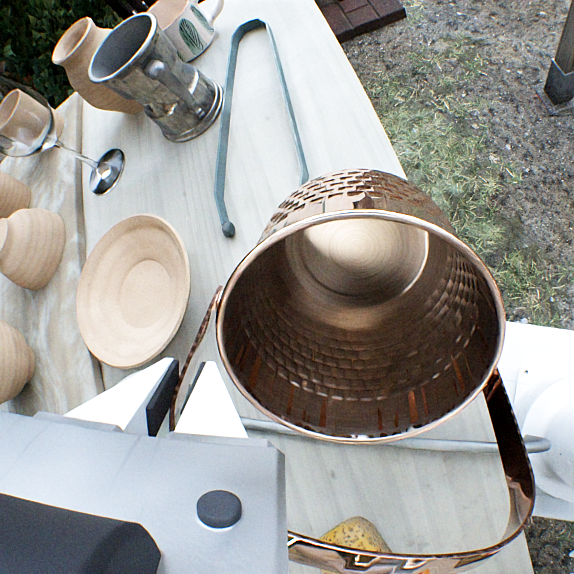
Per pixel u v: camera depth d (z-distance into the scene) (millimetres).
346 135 357
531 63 1012
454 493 268
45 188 515
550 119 969
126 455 55
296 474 317
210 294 381
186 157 428
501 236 982
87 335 393
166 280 395
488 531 251
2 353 382
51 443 54
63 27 1229
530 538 807
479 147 1039
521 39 1035
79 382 412
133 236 405
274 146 385
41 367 446
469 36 1106
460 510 263
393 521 280
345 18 1251
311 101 379
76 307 434
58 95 1177
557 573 759
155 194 436
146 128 468
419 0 1202
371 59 1228
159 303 393
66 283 450
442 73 1122
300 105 383
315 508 305
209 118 417
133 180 456
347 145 354
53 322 448
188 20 404
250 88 413
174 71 355
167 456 57
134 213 444
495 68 1056
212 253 389
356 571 94
